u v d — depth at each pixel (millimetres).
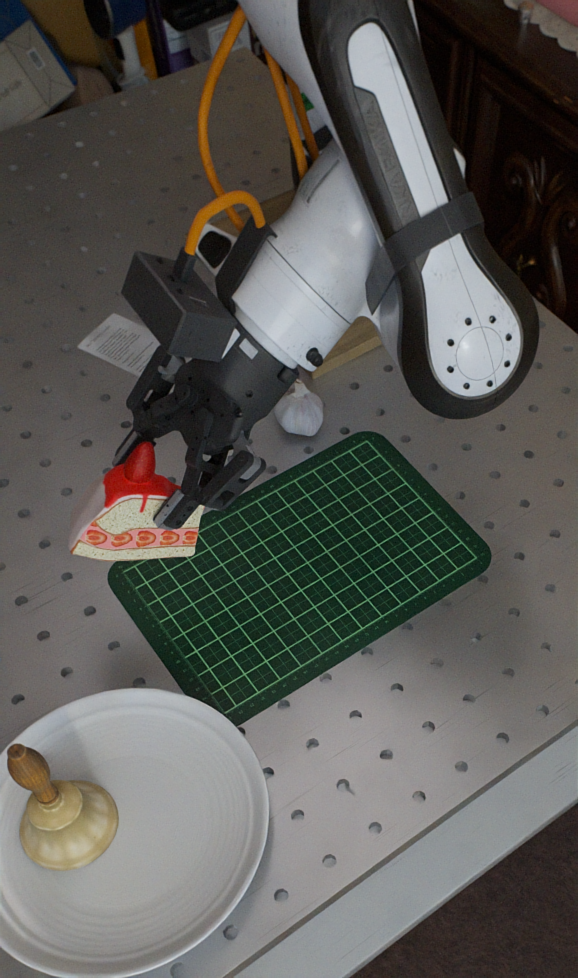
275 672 781
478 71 1409
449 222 493
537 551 855
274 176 1139
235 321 547
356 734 755
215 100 1217
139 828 703
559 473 903
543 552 854
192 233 520
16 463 897
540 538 862
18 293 1022
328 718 762
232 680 777
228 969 659
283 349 587
